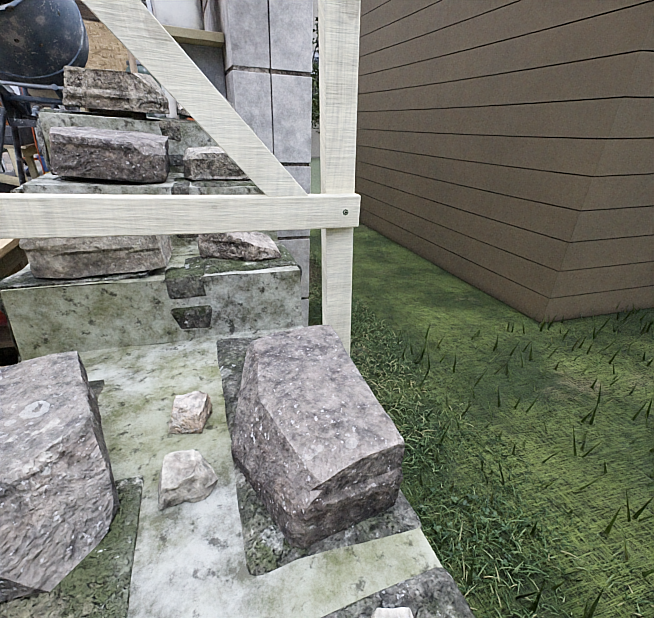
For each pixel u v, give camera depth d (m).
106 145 0.658
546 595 0.743
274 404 0.386
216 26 1.214
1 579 0.292
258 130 1.089
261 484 0.365
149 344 0.629
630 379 1.394
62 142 0.649
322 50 0.463
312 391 0.399
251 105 1.058
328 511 0.326
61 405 0.374
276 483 0.348
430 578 0.319
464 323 1.734
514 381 1.349
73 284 0.559
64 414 0.366
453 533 0.835
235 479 0.399
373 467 0.333
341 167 0.522
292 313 0.689
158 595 0.306
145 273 0.598
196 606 0.300
